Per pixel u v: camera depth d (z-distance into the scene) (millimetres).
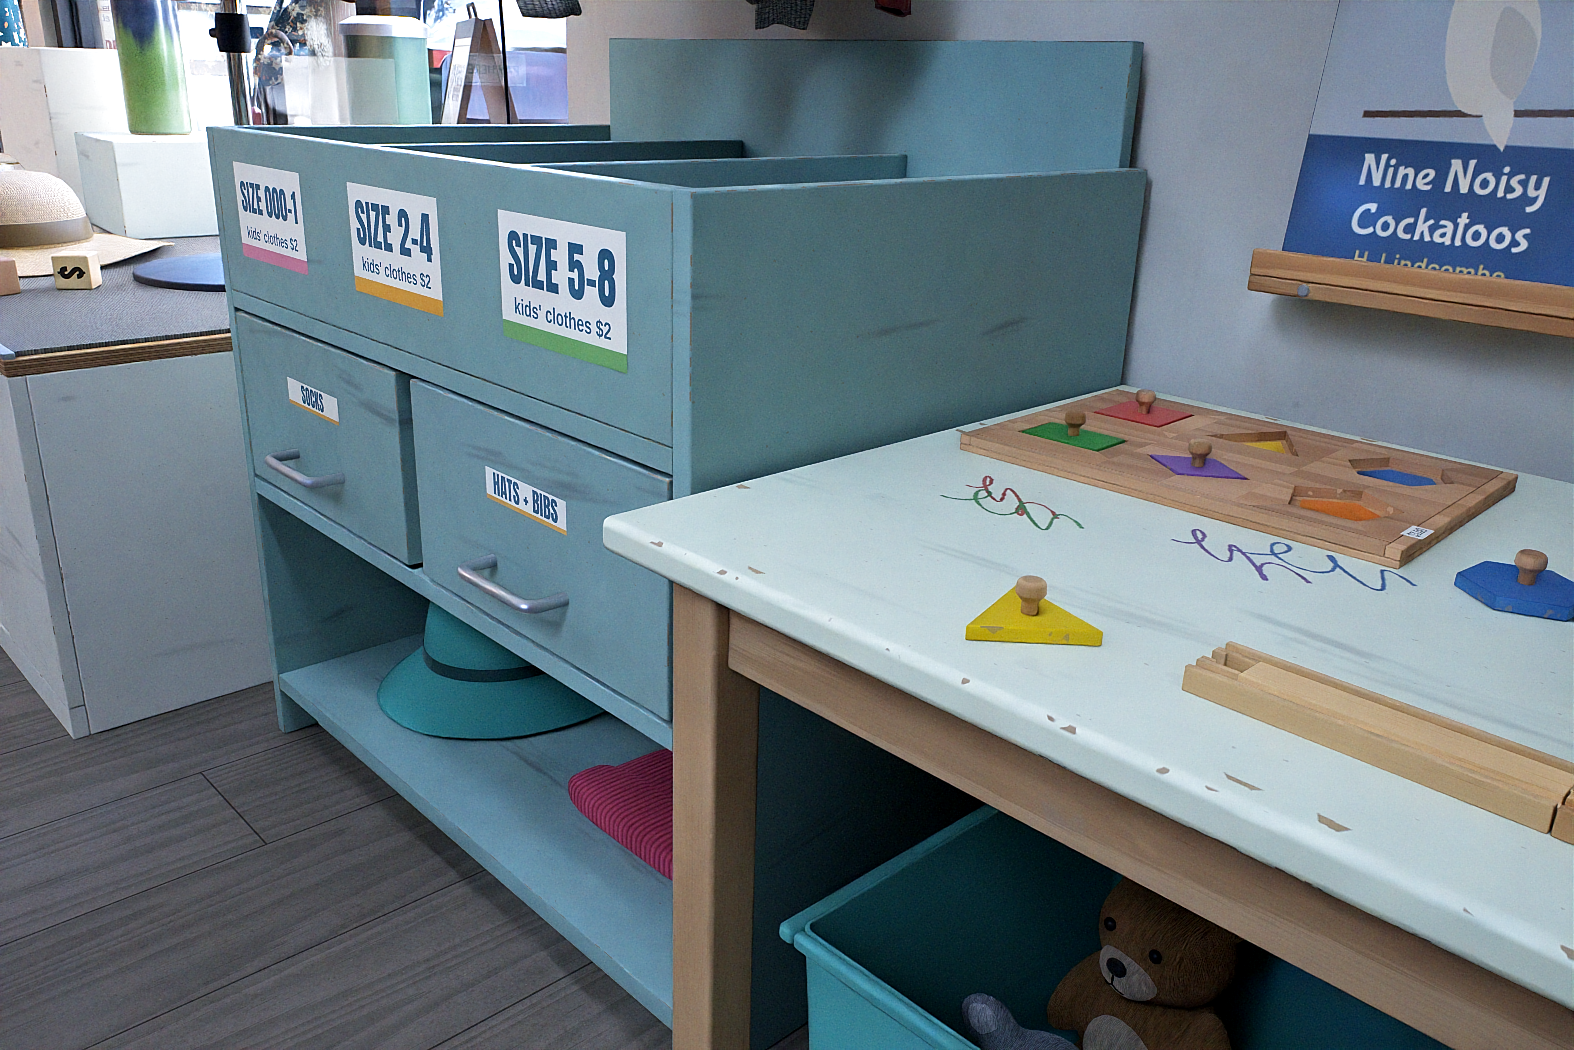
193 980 1063
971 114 1142
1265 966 961
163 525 1431
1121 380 1125
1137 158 1067
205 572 1480
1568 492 826
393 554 1127
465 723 1304
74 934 1114
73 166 2269
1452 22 852
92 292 1620
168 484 1423
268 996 1048
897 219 848
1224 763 481
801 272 799
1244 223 1010
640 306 779
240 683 1548
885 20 1232
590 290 814
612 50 1500
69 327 1410
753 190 753
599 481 855
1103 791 549
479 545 1003
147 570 1433
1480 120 845
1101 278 1041
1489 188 844
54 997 1039
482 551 1001
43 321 1437
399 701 1346
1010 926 945
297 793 1339
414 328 1004
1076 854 993
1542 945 387
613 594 873
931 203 867
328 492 1205
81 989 1049
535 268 856
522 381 901
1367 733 482
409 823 1292
